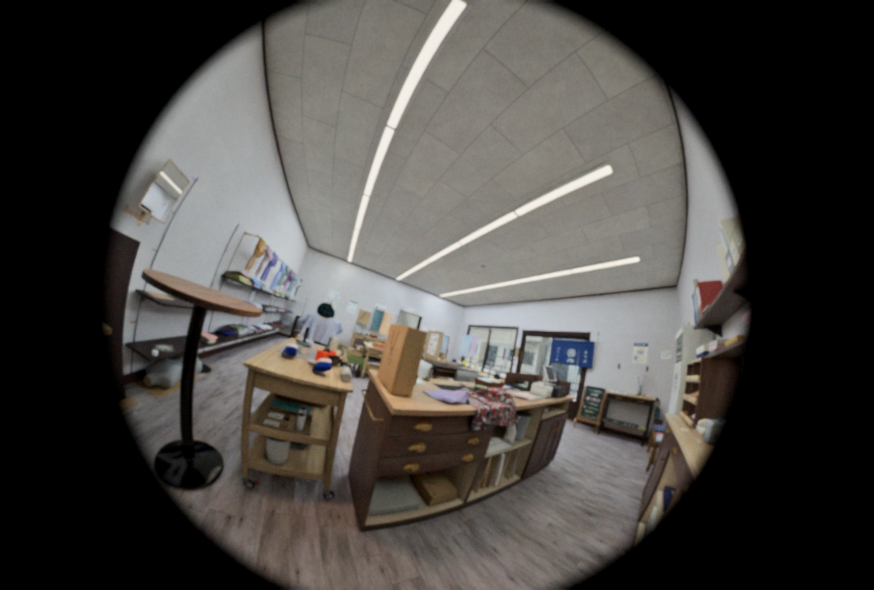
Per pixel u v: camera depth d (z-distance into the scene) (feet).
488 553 1.498
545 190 5.413
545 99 2.612
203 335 4.107
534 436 4.045
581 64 1.400
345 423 5.595
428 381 4.267
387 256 15.655
